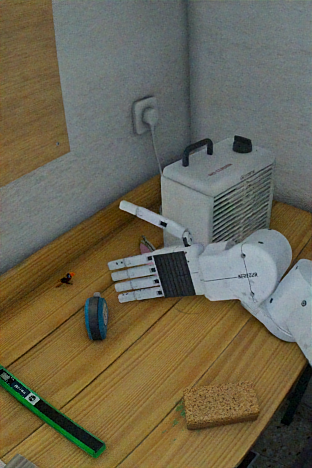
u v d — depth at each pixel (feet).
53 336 2.426
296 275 1.721
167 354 2.283
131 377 2.163
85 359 2.276
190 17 3.176
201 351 2.285
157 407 1.997
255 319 2.454
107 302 2.651
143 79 3.068
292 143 3.212
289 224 3.250
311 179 3.258
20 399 1.973
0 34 1.930
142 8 2.752
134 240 3.187
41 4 2.043
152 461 1.736
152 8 2.830
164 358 2.261
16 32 2.007
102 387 2.114
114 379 2.156
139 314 2.551
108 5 2.497
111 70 2.772
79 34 2.422
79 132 2.759
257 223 2.824
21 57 2.111
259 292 1.727
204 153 2.617
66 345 2.365
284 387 2.029
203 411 1.857
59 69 2.419
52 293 2.742
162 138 3.528
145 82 3.098
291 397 4.407
